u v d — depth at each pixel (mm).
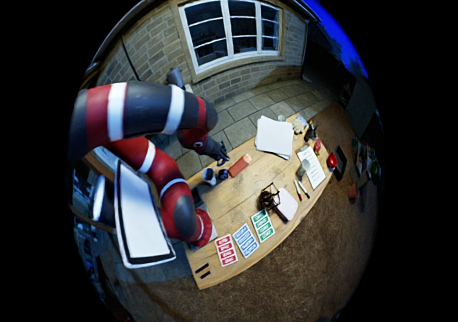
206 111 258
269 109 1994
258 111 2003
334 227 900
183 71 1398
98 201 66
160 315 699
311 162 653
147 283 981
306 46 1440
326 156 645
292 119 849
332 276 546
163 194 304
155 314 681
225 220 623
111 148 160
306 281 752
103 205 77
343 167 1123
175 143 2020
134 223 146
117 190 134
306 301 581
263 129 746
